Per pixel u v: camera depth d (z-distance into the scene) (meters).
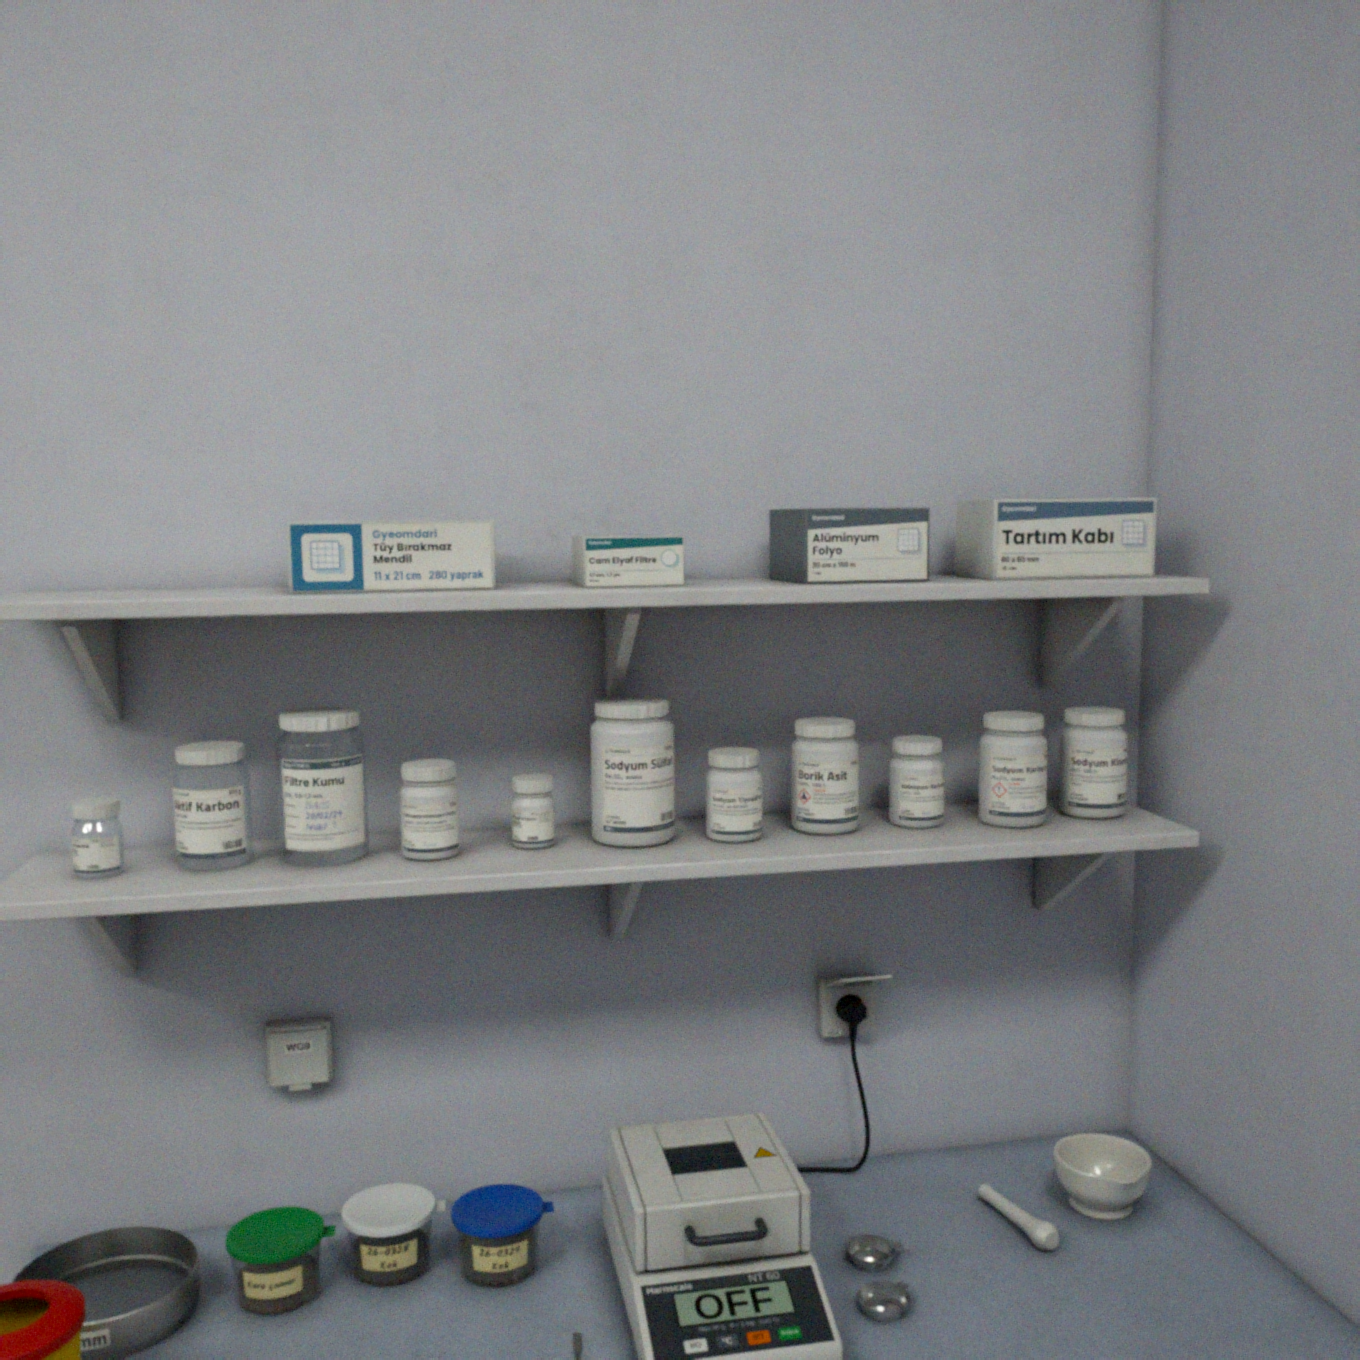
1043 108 1.779
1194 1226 1.709
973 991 1.910
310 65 1.594
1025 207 1.790
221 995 1.701
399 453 1.666
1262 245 1.600
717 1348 1.389
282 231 1.609
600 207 1.680
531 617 1.723
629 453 1.723
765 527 1.770
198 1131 1.715
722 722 1.790
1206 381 1.722
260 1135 1.732
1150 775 1.887
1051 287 1.810
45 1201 1.688
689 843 1.646
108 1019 1.677
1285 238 1.558
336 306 1.631
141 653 1.634
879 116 1.736
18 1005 1.653
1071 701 1.888
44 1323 1.245
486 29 1.628
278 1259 1.517
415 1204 1.627
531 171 1.658
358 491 1.662
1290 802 1.583
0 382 1.568
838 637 1.808
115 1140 1.696
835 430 1.774
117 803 1.520
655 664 1.762
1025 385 1.819
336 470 1.654
